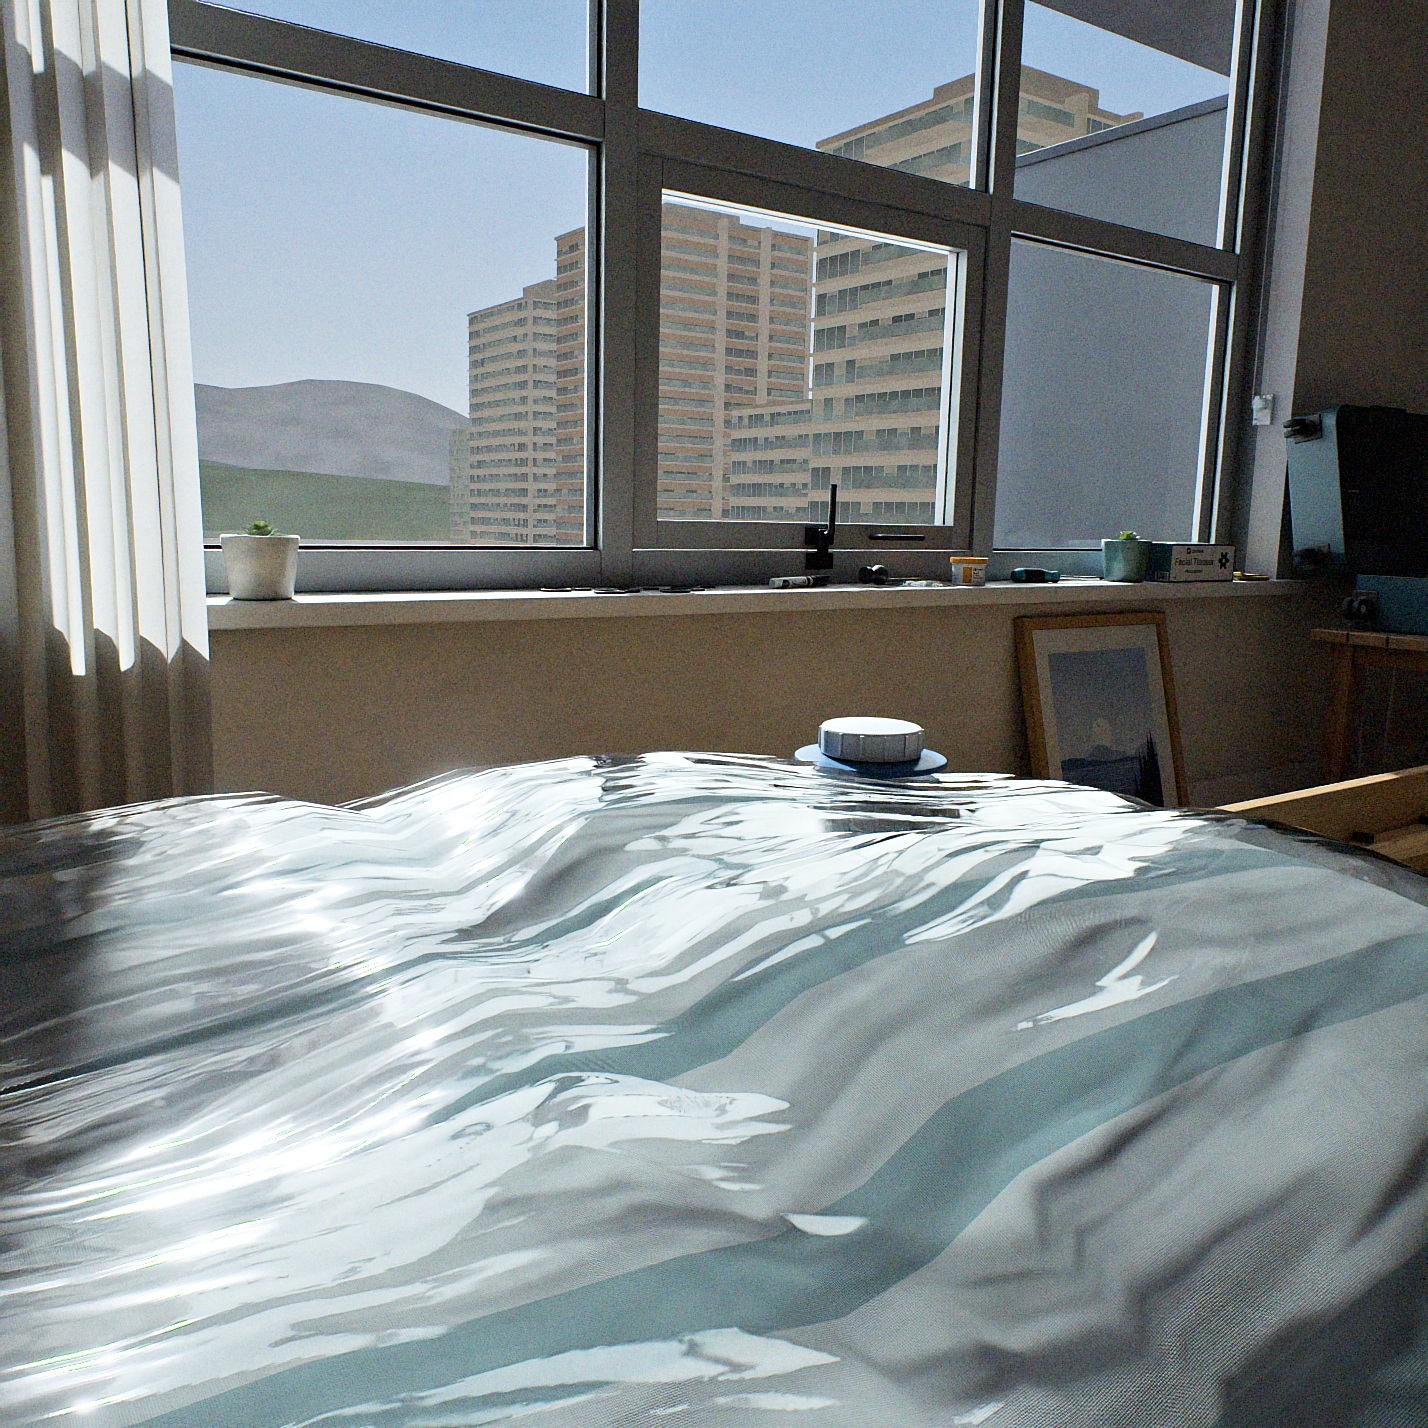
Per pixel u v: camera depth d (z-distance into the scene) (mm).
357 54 1521
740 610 1777
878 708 2023
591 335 1786
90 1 1170
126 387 1247
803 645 1912
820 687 1944
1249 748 2681
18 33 1157
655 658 1757
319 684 1484
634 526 1853
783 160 1906
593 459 1807
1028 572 2238
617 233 1758
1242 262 2613
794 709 1920
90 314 1215
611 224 1751
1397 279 2756
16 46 1160
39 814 1220
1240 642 2602
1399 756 3051
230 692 1425
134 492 1263
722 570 1950
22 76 1164
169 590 1272
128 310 1232
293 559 1439
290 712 1468
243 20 1442
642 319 1810
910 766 512
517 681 1636
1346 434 2689
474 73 1608
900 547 2172
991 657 2163
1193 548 2397
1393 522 2785
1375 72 2589
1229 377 2645
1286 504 2628
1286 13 2512
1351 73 2540
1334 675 2481
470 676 1596
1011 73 2153
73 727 1254
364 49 1525
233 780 1441
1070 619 2237
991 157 2166
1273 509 2638
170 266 1247
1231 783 2634
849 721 537
